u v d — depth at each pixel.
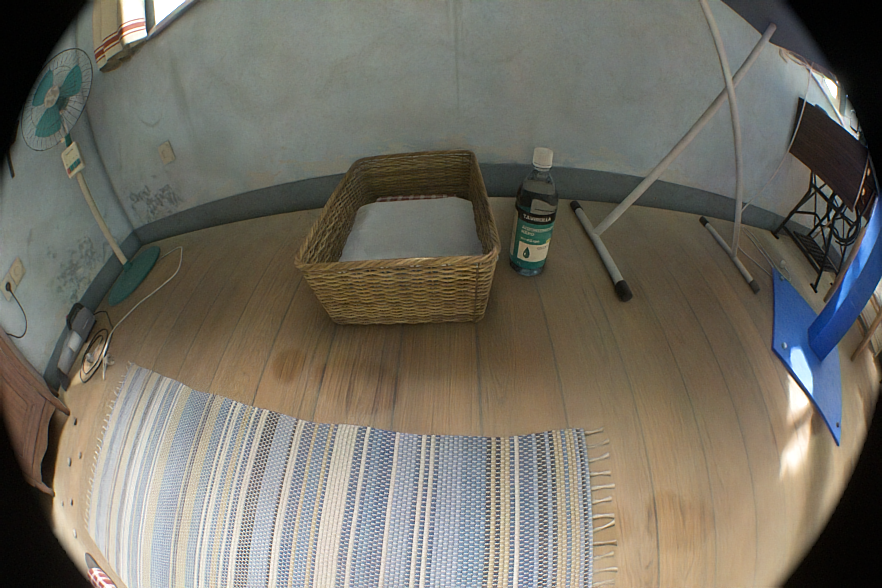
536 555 0.246
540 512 0.290
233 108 0.602
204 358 0.490
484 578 0.231
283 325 0.548
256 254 0.738
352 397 0.437
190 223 0.894
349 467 0.351
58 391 0.315
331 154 0.753
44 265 0.297
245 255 0.742
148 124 0.545
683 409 0.351
